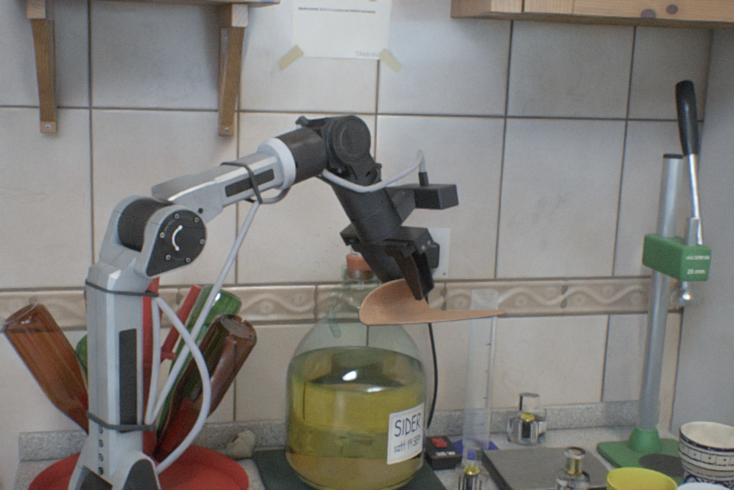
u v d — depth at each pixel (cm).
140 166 141.6
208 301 103.7
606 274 162.7
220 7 137.5
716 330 157.1
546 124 154.8
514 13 121.0
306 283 151.1
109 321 96.8
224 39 138.8
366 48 145.7
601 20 134.7
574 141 156.5
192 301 127.8
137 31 137.8
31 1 118.4
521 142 154.5
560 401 165.5
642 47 156.0
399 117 149.1
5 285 140.5
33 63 135.4
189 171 143.3
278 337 151.6
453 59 149.2
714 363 157.8
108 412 98.7
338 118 112.7
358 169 114.1
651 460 150.5
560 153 156.4
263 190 107.2
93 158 139.9
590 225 160.2
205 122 142.4
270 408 153.7
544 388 164.2
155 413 100.9
